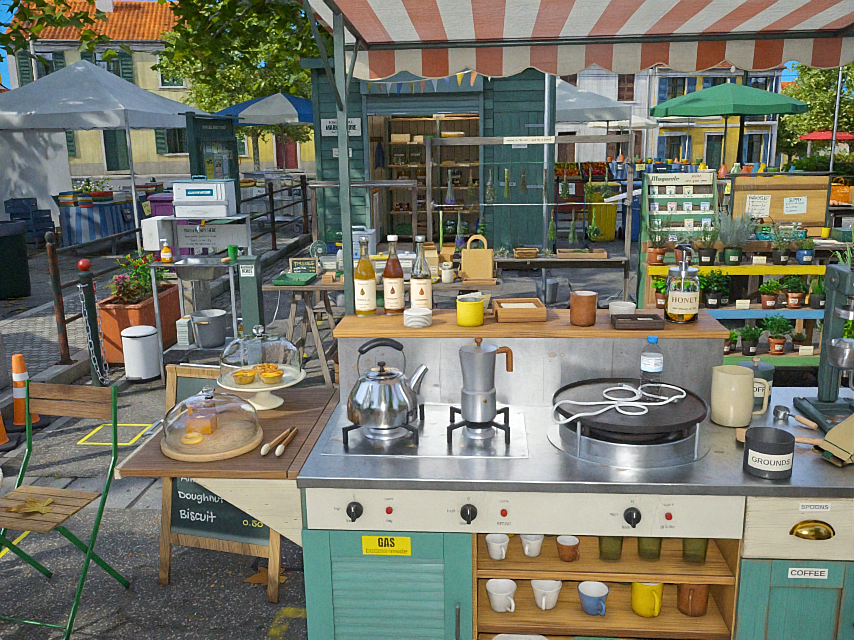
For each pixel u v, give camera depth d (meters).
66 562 3.333
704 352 2.314
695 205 6.998
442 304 8.225
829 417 2.246
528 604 2.114
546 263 7.075
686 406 2.083
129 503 3.865
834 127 7.047
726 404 2.182
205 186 5.630
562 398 2.164
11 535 3.570
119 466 2.013
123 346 5.760
